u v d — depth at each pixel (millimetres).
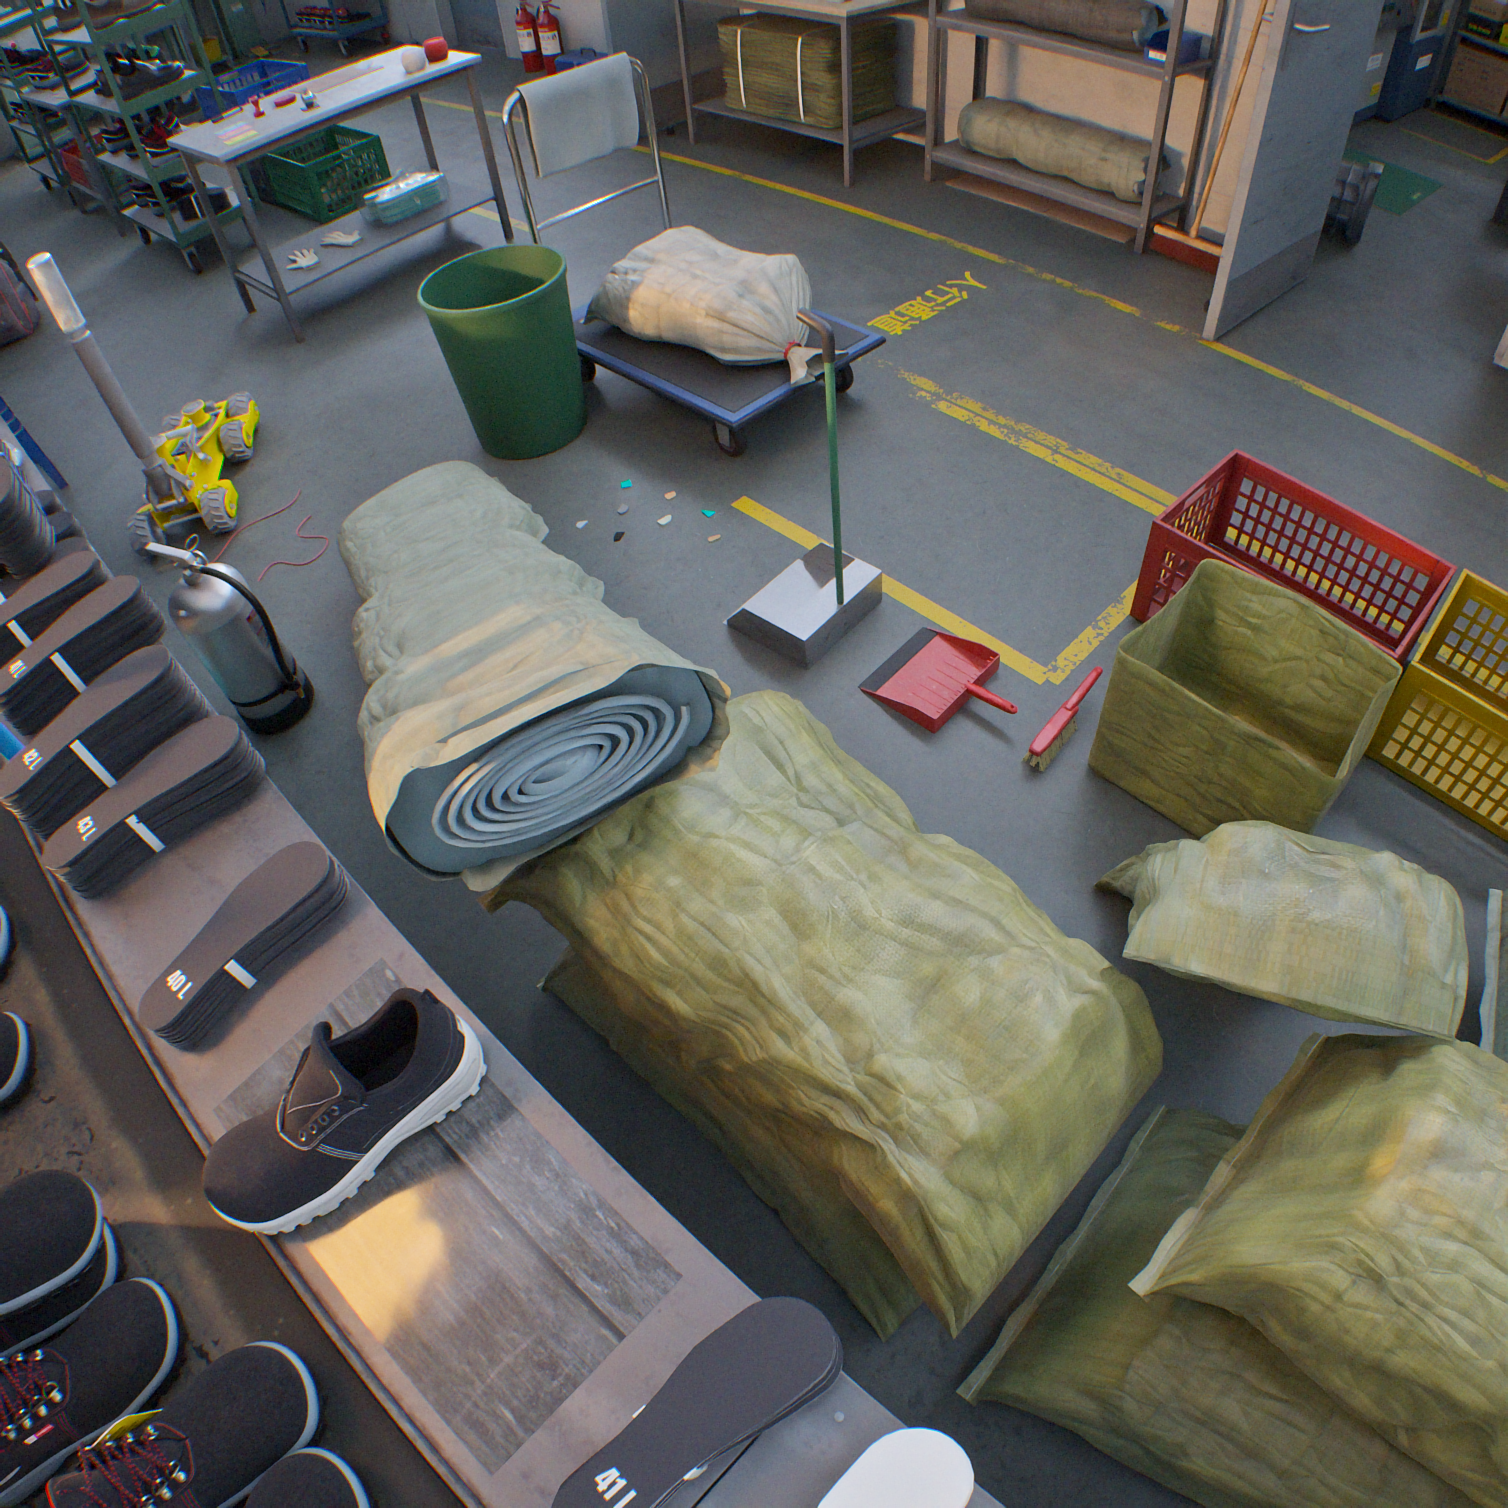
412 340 3086
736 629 2253
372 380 2940
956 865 1212
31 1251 637
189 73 3128
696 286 2412
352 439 2740
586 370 2819
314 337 3143
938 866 1213
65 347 3284
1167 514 2077
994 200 3744
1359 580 2421
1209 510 2315
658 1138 1598
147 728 1047
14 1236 633
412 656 1332
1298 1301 976
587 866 1158
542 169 2372
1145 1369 1173
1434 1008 1119
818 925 1131
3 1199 649
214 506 2397
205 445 2518
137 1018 898
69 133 5360
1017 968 1113
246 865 1009
